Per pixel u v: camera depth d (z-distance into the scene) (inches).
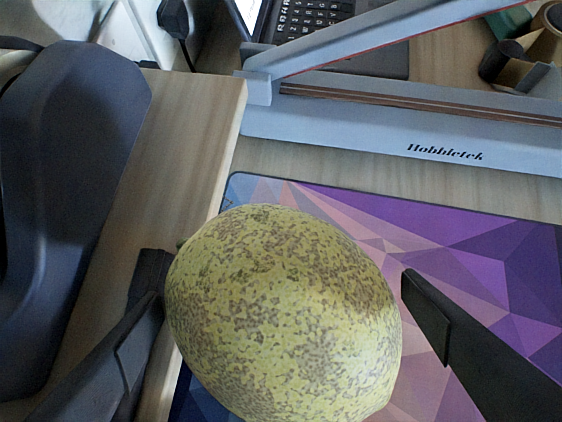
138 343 3.68
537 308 14.03
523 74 17.47
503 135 14.83
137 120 8.27
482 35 20.44
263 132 16.80
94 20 11.11
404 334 13.79
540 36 18.24
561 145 14.58
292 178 16.80
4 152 5.36
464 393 12.87
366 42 12.17
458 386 12.98
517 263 14.81
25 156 5.33
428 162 16.98
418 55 19.85
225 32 20.97
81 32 10.61
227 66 19.83
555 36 17.59
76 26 10.35
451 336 3.21
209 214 7.66
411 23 11.15
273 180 16.73
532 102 15.53
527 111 15.33
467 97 15.69
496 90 18.72
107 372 3.08
